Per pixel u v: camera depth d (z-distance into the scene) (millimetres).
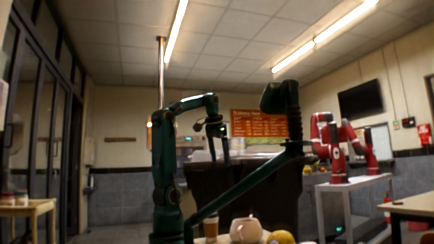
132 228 4213
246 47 3716
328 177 3112
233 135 5685
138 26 2998
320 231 2274
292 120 530
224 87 5581
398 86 3576
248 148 5760
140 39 3310
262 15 2916
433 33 3049
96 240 3445
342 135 2461
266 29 3239
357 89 4226
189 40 3419
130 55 3761
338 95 4644
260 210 1654
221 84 5362
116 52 3630
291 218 1786
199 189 1928
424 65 3188
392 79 3674
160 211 681
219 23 3039
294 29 3268
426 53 3156
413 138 3331
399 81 3560
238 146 2979
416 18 3004
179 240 652
